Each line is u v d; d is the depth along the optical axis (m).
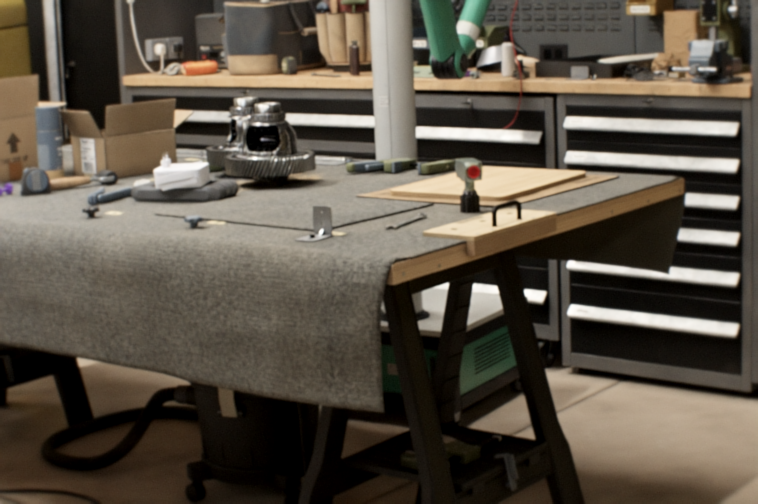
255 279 2.791
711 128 4.315
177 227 3.077
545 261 4.779
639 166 4.477
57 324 3.165
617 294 4.630
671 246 3.578
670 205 3.577
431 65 4.543
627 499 3.633
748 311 4.354
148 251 2.961
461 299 3.438
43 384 4.924
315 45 5.736
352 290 2.647
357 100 5.159
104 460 3.960
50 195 3.643
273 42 5.476
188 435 4.310
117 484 3.897
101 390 4.827
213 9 6.242
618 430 4.188
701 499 3.603
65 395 4.397
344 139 5.223
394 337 3.025
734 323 4.390
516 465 3.244
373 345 2.647
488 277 4.930
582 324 4.729
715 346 4.442
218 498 3.767
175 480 3.917
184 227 3.073
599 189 3.361
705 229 4.403
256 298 2.796
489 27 5.379
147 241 2.977
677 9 4.910
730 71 4.341
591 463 3.917
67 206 3.444
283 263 2.753
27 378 4.297
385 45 4.200
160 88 5.763
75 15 6.015
